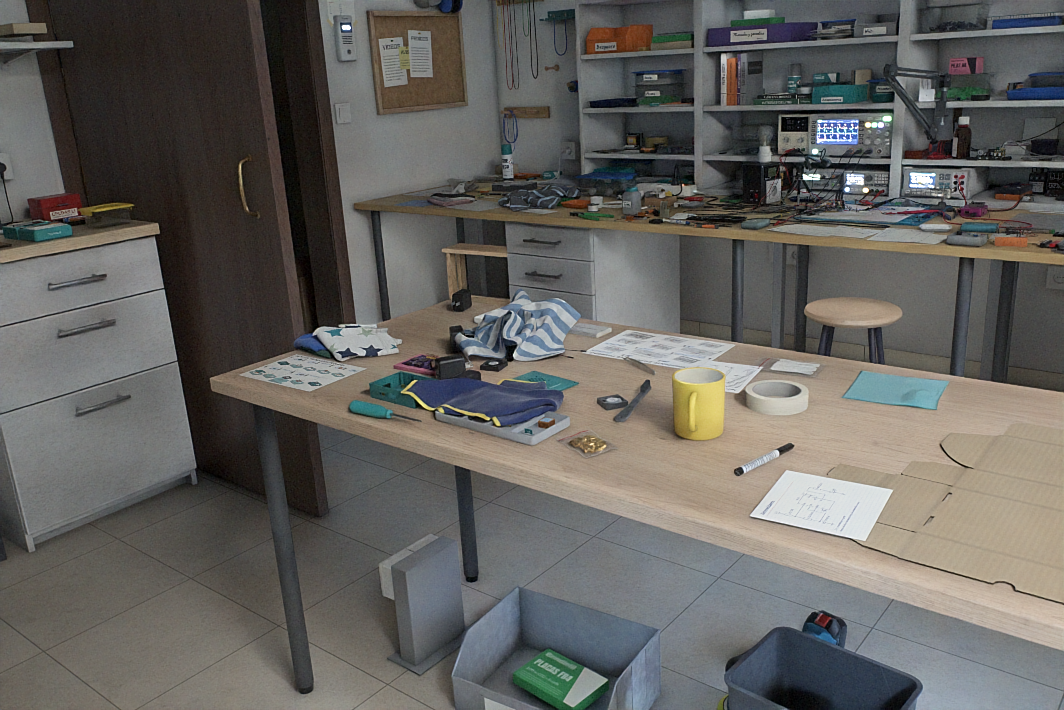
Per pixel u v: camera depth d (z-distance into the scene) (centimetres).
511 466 133.5
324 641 222.2
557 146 467.8
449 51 449.3
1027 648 205.1
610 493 123.2
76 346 272.8
